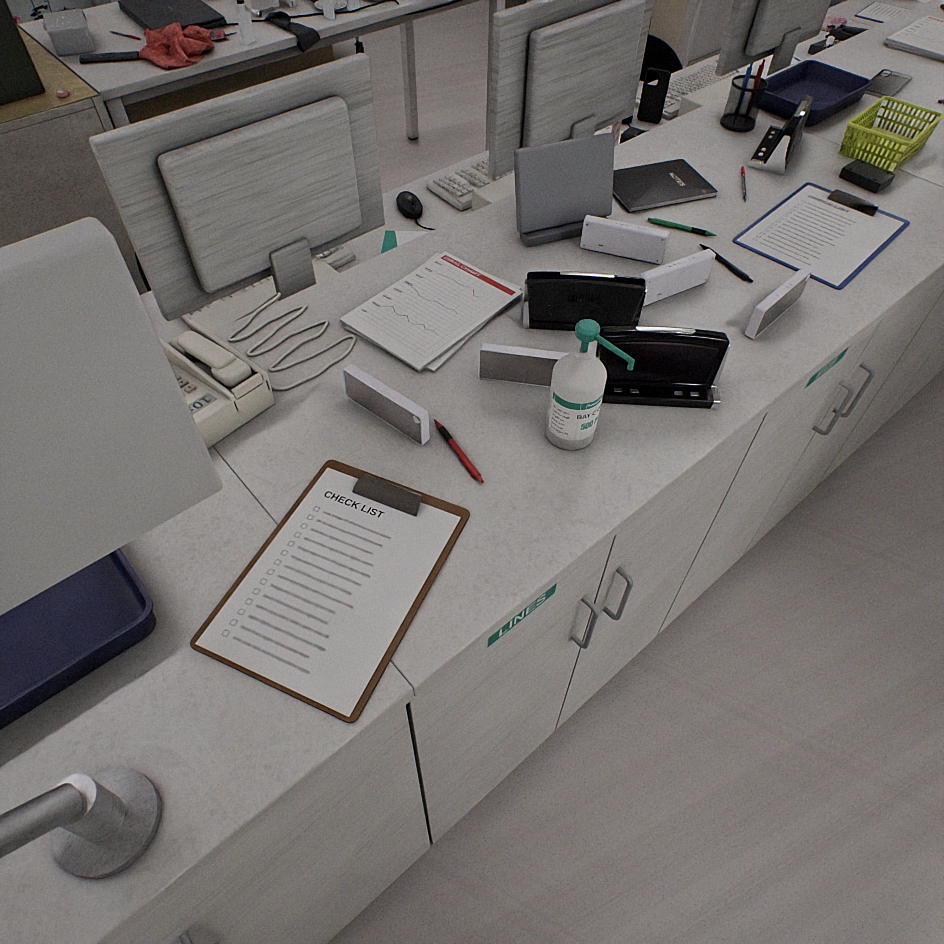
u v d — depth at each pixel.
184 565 0.891
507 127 1.502
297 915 1.135
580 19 1.424
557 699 1.488
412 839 1.369
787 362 1.143
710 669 1.908
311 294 1.248
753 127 1.657
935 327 1.850
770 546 2.163
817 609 2.026
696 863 1.611
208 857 0.692
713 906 1.557
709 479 1.207
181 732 0.758
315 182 1.234
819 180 1.515
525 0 5.219
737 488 1.408
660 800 1.696
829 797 1.703
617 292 1.124
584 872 1.597
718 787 1.716
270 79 2.838
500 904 1.556
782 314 1.222
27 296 0.365
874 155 1.542
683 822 1.665
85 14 2.514
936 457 2.398
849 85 1.777
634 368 1.067
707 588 2.067
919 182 1.513
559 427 0.987
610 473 0.992
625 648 1.664
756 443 1.279
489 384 1.105
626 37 1.536
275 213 1.217
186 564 0.892
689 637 1.968
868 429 2.191
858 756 1.765
